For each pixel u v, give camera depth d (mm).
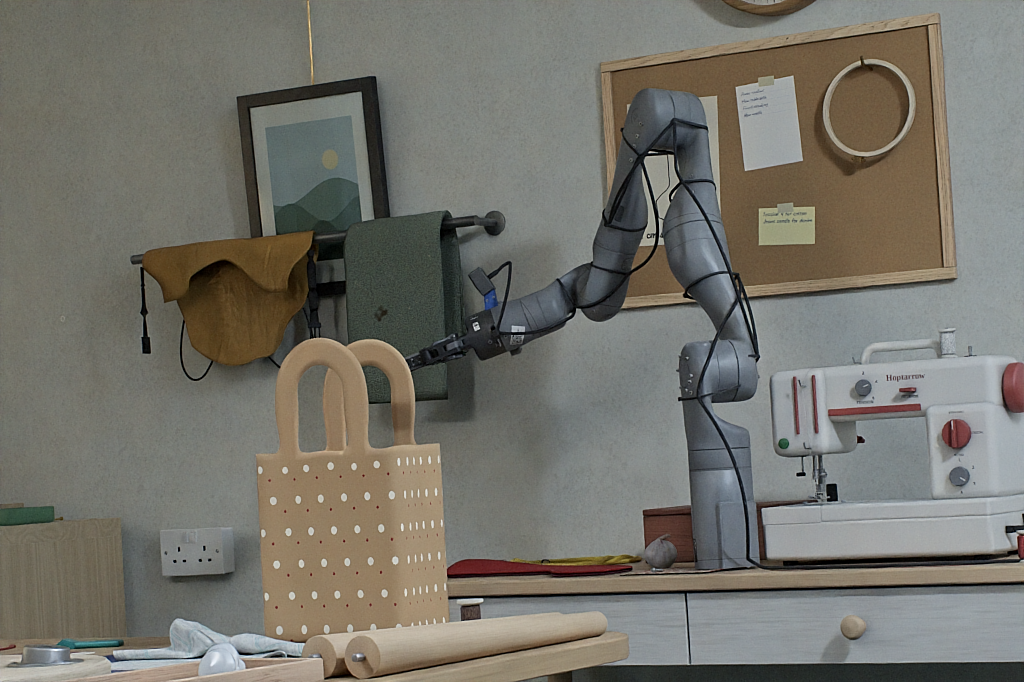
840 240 4117
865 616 3500
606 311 4021
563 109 4397
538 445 4416
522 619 2419
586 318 4369
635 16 4325
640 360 4314
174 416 4832
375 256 4464
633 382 4321
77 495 4954
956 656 3431
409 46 4563
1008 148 3980
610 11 4350
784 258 4168
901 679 4064
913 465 4057
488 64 4476
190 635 2546
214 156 4788
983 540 3555
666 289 4280
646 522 4076
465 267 4497
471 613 2538
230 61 4771
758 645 3584
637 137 3879
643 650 3679
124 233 4899
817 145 4140
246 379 4745
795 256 4158
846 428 3784
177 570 4780
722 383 3704
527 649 2422
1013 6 3978
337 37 4645
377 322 4459
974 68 4010
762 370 4196
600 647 2462
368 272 4472
